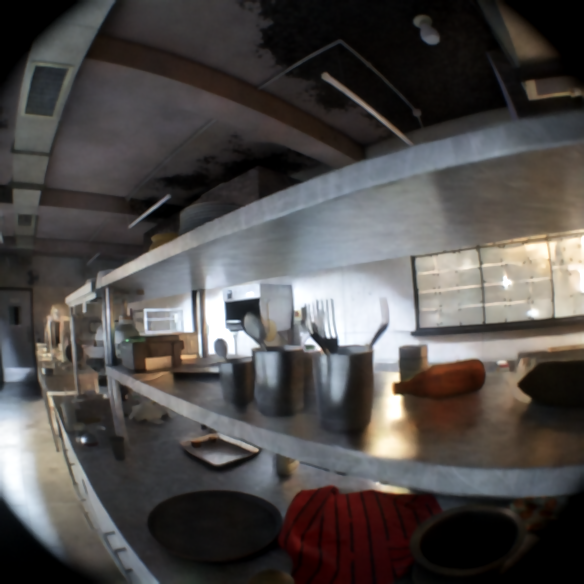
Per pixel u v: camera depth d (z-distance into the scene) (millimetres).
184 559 482
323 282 3199
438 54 1479
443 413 454
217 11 1171
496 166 276
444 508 624
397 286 2658
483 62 1437
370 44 1486
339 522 649
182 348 1322
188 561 477
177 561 470
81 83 1248
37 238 4564
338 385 443
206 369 1047
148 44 1316
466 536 446
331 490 832
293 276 3472
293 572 447
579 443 207
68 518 1341
